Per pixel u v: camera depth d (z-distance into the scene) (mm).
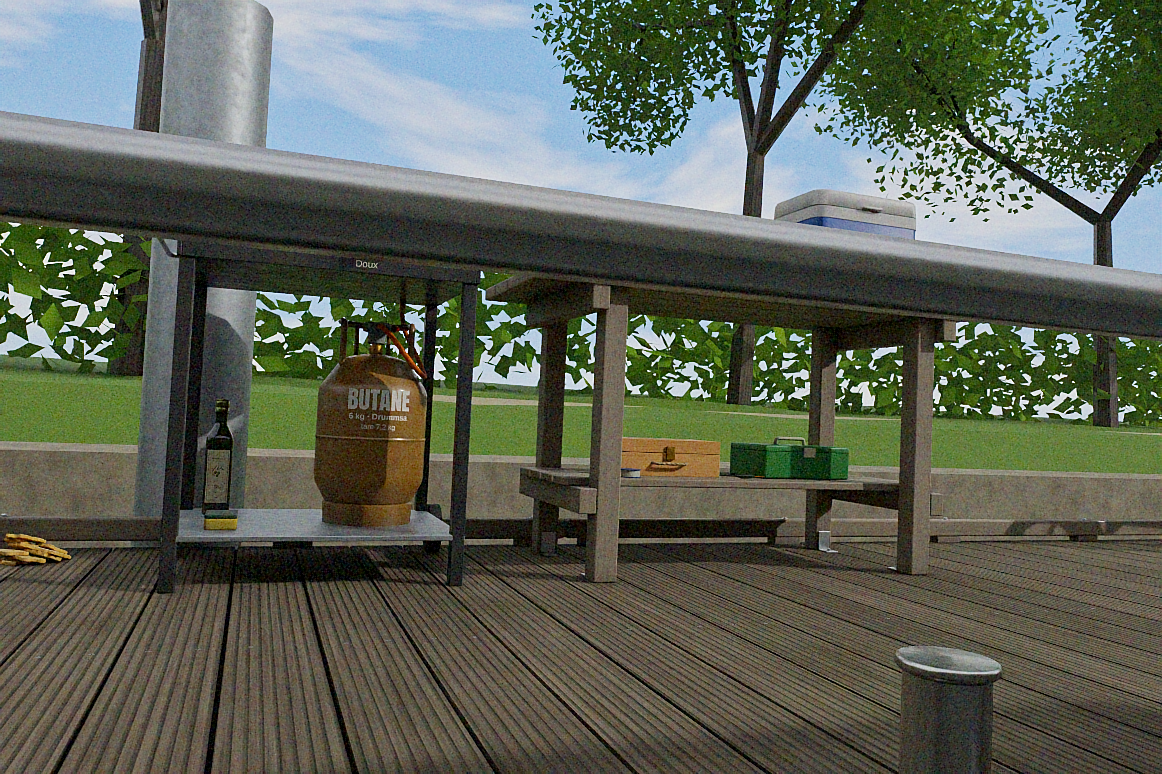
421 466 2095
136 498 2366
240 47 2400
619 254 74
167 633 1432
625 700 1198
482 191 71
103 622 1483
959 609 1926
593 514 2055
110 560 2043
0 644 1327
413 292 2143
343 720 1079
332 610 1646
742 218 79
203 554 2179
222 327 2366
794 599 1953
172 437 1735
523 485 2444
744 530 2809
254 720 1059
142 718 1048
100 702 1096
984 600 2044
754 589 2050
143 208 62
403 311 2285
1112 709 1258
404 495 2050
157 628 1460
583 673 1315
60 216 61
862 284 83
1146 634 1760
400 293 2173
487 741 1026
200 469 2331
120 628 1450
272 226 65
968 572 2449
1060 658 1536
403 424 2024
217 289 2360
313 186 65
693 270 77
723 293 82
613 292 2068
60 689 1138
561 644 1476
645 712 1153
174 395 1738
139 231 64
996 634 1699
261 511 2192
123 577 1858
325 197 65
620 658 1407
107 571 1914
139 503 2332
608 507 2050
